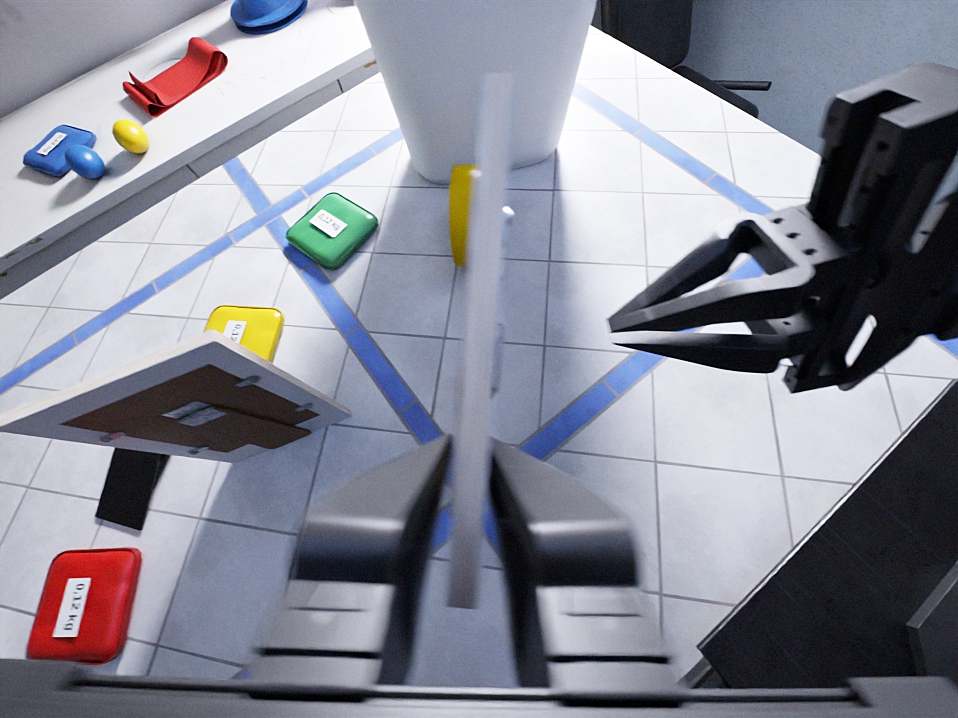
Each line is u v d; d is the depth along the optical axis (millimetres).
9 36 675
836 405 388
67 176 643
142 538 410
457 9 341
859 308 165
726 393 404
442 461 120
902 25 951
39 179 649
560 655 54
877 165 112
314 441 431
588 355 435
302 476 417
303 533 67
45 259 638
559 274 478
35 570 409
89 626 364
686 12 1095
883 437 372
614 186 521
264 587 380
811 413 387
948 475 314
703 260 166
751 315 151
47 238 609
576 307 459
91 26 727
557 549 65
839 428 379
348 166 588
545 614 60
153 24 777
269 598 376
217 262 543
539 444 404
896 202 116
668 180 515
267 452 432
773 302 142
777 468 372
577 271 477
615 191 517
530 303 467
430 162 506
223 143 673
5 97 727
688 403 404
